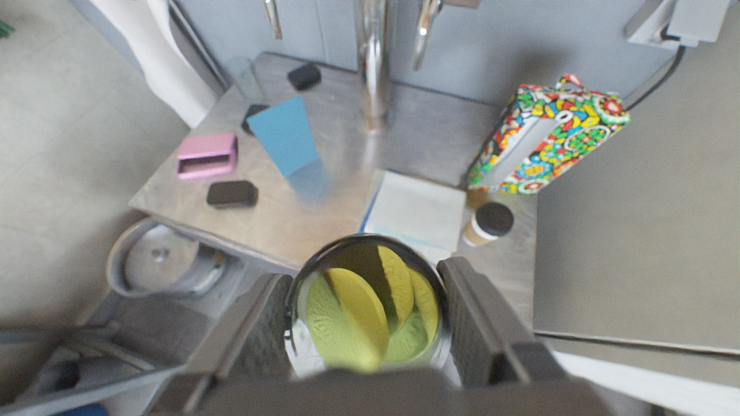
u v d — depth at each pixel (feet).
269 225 1.608
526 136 1.402
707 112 1.210
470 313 0.229
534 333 2.066
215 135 1.897
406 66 2.117
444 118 2.049
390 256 0.325
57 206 3.121
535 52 1.716
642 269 1.286
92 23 2.917
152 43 2.403
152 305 4.250
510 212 1.278
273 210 1.655
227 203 1.599
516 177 1.552
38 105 2.727
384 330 0.279
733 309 0.915
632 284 1.314
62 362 2.941
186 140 1.864
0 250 2.776
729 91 1.144
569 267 1.807
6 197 2.704
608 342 1.393
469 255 1.540
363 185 1.752
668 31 1.161
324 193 1.718
